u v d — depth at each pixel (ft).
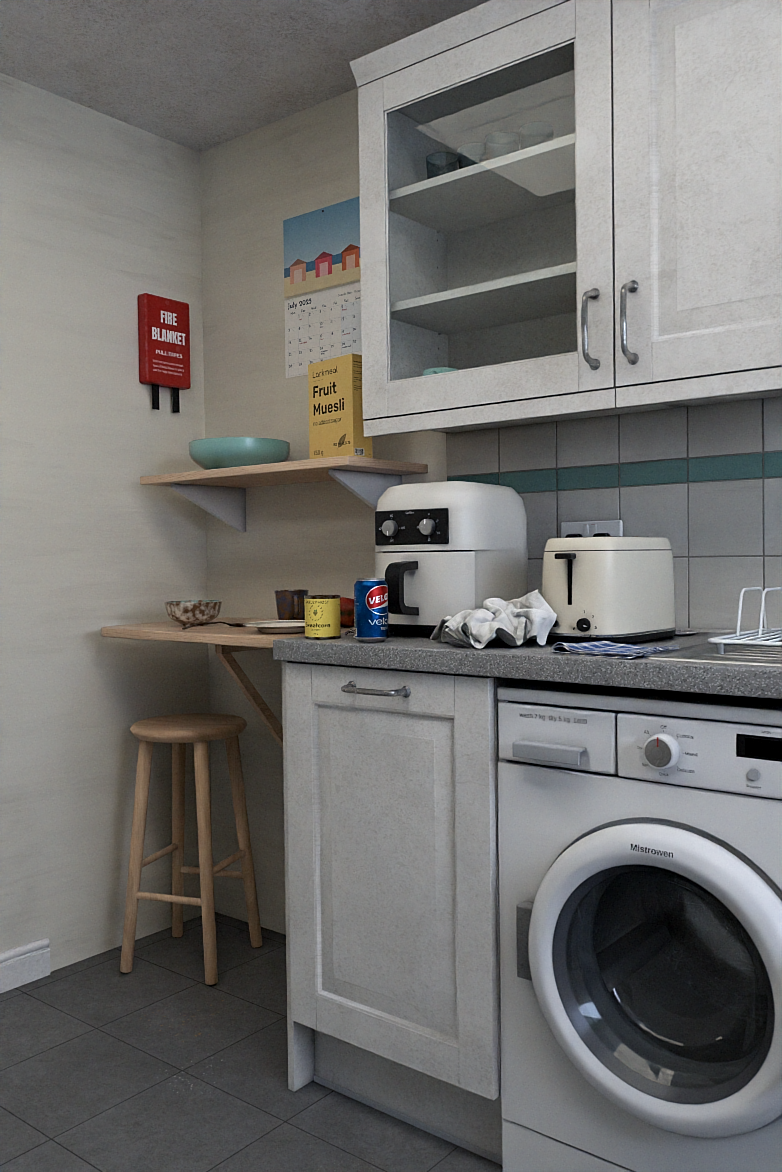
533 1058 5.299
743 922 4.422
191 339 9.556
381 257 6.868
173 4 7.059
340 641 6.145
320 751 6.201
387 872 5.852
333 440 7.729
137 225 9.058
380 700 5.847
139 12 7.156
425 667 5.574
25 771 8.204
